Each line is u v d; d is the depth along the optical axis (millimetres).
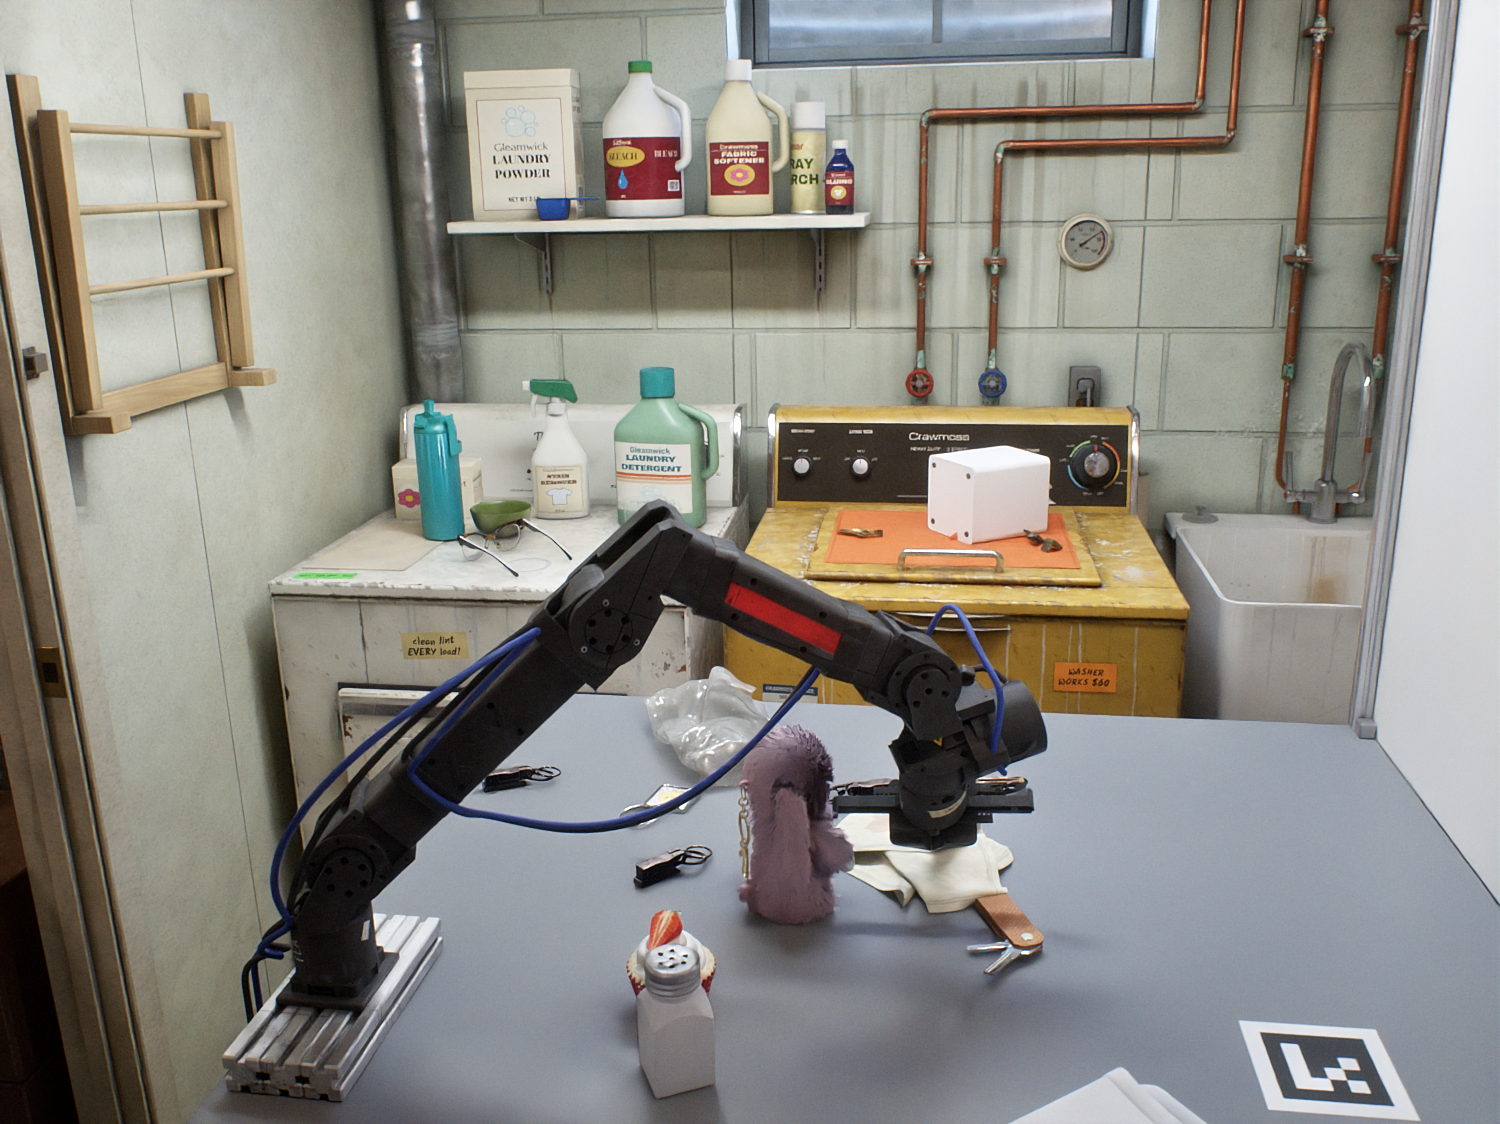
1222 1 2324
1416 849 1213
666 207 2406
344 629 2064
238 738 2097
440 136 2533
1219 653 2088
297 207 2250
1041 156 2443
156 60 1832
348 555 2187
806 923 1116
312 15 2284
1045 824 1277
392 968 1009
